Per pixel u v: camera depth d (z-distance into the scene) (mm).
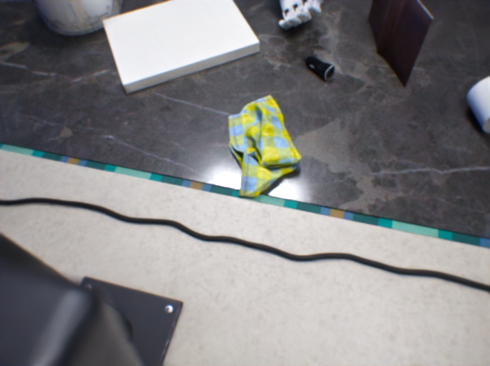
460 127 643
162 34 783
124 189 490
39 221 473
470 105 637
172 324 392
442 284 404
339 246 433
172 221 455
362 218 570
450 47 745
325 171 613
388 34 698
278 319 395
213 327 395
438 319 386
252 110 676
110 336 98
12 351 80
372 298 401
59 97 738
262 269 424
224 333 391
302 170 617
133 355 118
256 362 375
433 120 654
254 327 393
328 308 398
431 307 392
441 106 669
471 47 741
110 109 713
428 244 428
